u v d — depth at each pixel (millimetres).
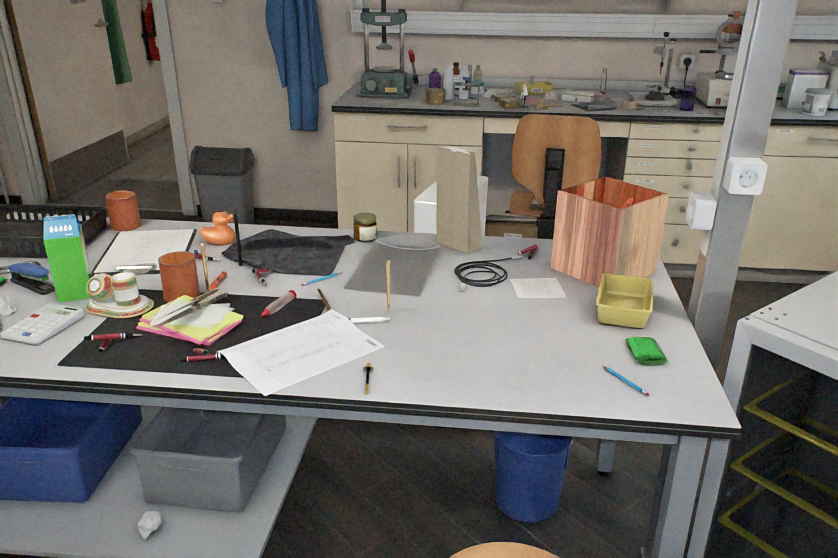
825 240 3635
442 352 1575
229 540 1845
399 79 3745
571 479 2408
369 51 4102
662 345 1613
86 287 1781
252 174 4385
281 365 1516
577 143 2987
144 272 1927
